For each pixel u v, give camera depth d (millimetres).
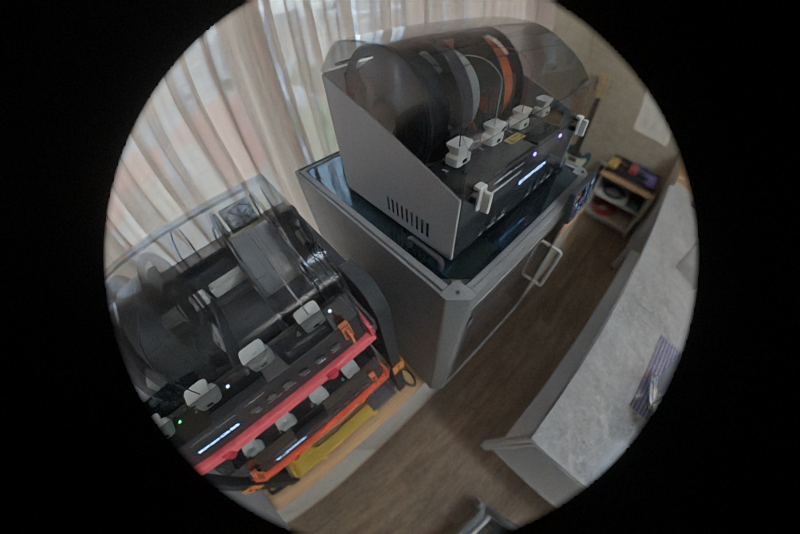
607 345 735
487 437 1219
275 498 660
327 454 729
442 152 417
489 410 1300
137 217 429
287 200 662
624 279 1483
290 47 504
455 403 1335
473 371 1435
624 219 2029
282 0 425
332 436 753
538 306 1662
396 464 1169
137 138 366
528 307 1663
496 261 409
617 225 1989
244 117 479
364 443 846
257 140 527
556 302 1670
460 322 427
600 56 1594
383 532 973
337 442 742
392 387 814
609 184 2045
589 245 1958
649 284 855
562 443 586
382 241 453
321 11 496
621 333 754
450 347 521
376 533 970
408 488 1099
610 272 1785
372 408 803
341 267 421
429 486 1099
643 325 760
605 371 687
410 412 1167
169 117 430
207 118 446
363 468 1162
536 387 1351
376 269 548
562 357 1440
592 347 737
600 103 1820
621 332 756
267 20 400
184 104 394
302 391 389
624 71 1519
